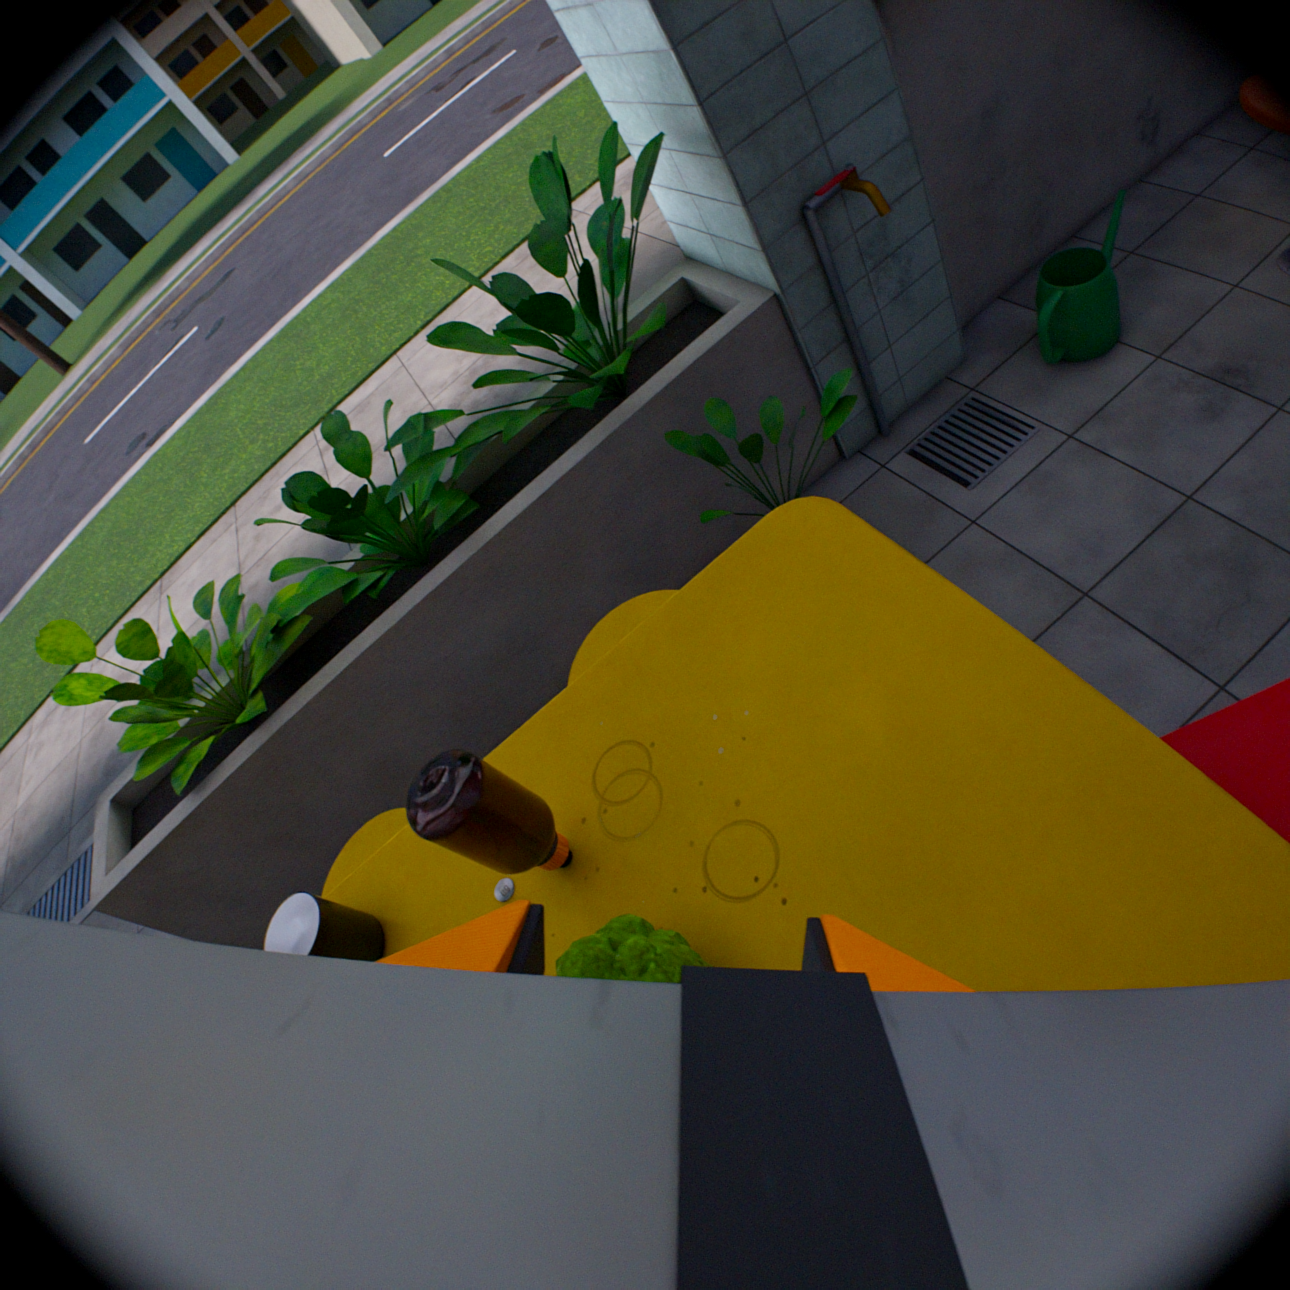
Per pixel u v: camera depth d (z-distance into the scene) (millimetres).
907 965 87
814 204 1353
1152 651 1245
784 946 563
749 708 691
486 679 1723
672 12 1062
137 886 1587
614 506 1605
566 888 685
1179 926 443
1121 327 1631
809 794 618
